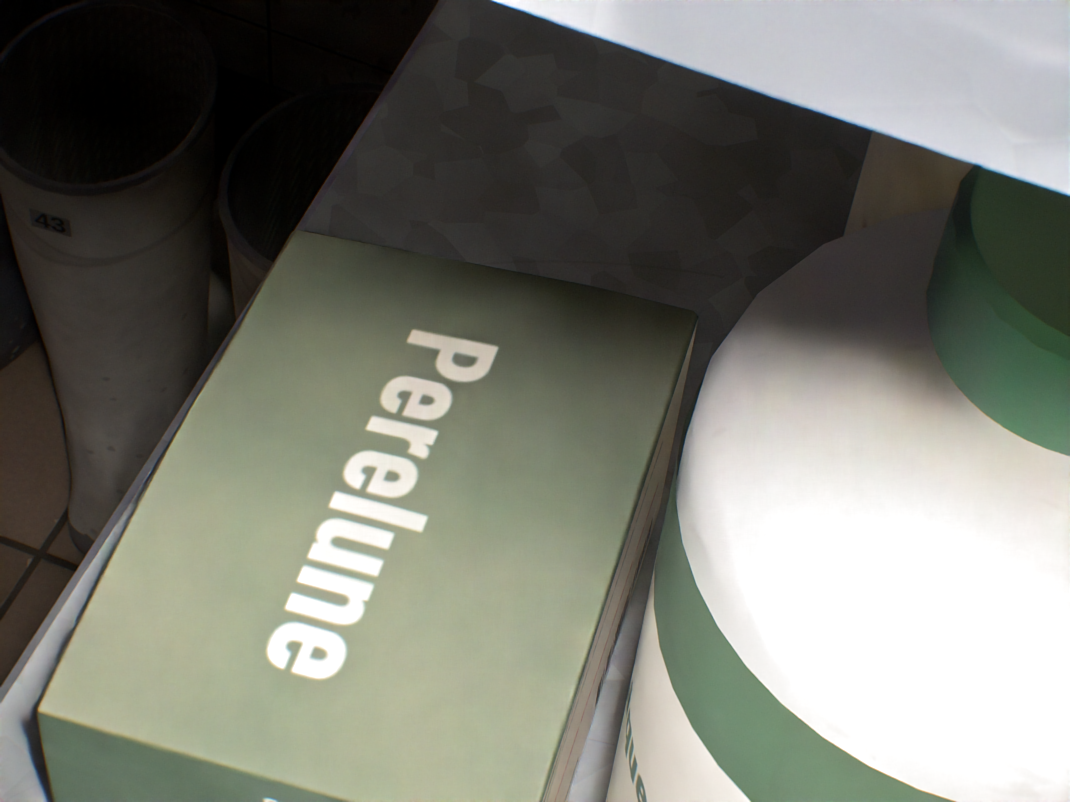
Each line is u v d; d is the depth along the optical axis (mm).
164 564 413
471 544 419
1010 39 91
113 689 397
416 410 437
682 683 318
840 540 283
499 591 414
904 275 296
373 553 417
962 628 277
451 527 421
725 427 299
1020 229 265
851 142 579
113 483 1446
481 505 425
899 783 288
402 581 414
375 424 434
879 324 291
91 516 1484
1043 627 275
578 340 448
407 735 396
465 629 409
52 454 1564
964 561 277
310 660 403
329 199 556
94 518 1483
